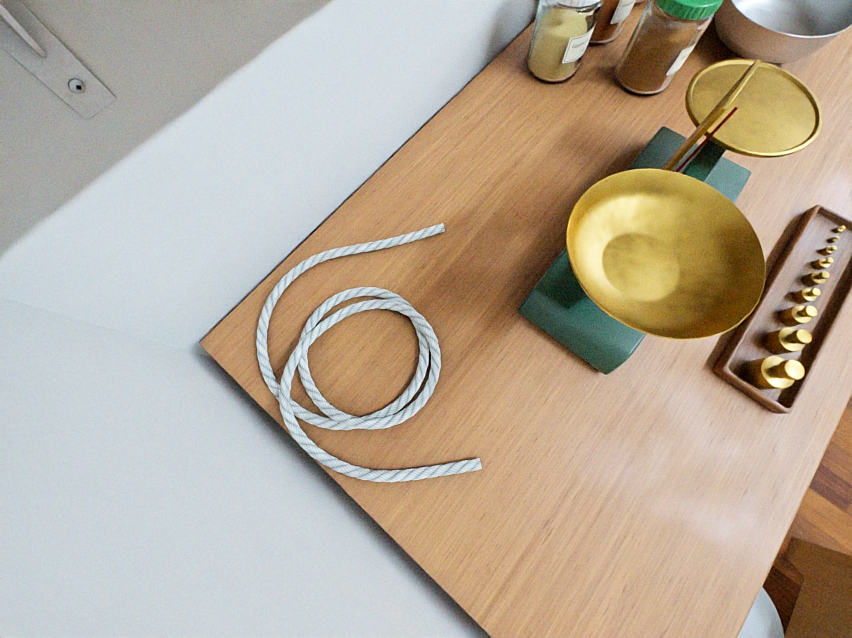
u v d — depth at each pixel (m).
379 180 0.469
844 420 1.176
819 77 0.498
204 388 0.363
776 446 0.348
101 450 0.191
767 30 0.445
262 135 0.322
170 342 0.390
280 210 0.399
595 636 0.305
